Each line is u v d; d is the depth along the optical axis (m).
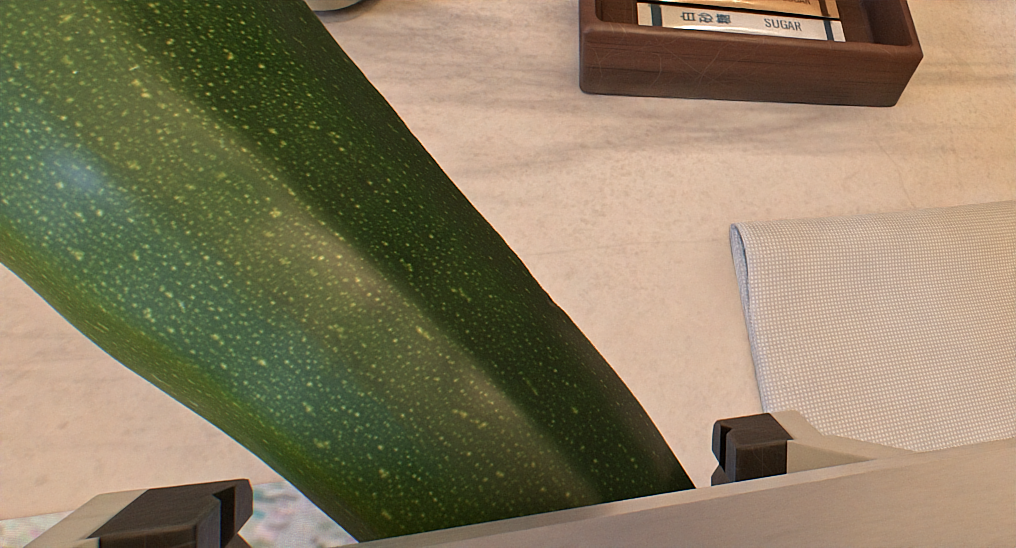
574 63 0.309
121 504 0.087
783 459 0.112
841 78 0.330
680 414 0.250
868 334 0.286
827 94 0.339
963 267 0.317
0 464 0.186
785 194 0.312
